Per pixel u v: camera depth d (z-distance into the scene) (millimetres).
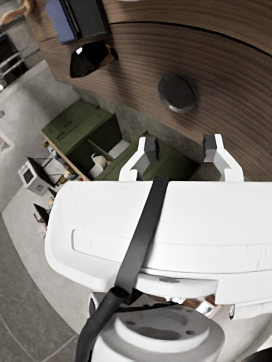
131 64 165
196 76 122
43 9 115
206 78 116
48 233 100
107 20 113
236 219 69
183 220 80
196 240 73
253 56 63
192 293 53
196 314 73
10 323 683
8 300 938
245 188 74
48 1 87
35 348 611
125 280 64
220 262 65
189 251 74
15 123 1631
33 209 2097
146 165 131
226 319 1098
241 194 73
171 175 1389
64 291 1537
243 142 140
